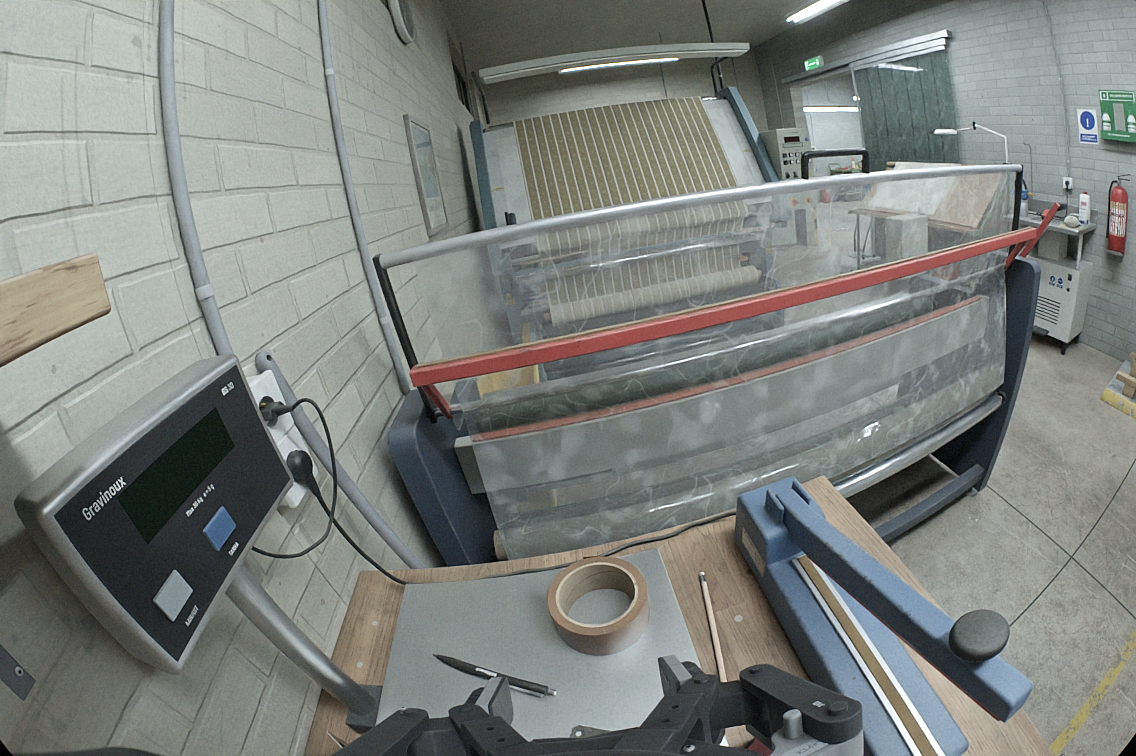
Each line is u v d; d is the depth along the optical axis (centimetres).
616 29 416.9
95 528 10.7
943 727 13.1
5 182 11.0
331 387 65.7
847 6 314.8
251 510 25.0
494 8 308.8
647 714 24.6
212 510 20.9
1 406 10.1
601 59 220.1
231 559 20.7
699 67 532.1
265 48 52.3
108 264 23.7
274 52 55.3
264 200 53.4
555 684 29.2
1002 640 10.5
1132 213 91.0
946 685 19.2
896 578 23.5
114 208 24.5
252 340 46.6
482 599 40.6
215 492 21.8
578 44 456.2
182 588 15.0
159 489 16.7
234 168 45.8
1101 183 113.5
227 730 17.1
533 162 274.8
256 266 50.0
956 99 231.2
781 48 461.8
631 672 29.3
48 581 9.1
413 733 7.9
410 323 116.3
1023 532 80.2
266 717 22.8
